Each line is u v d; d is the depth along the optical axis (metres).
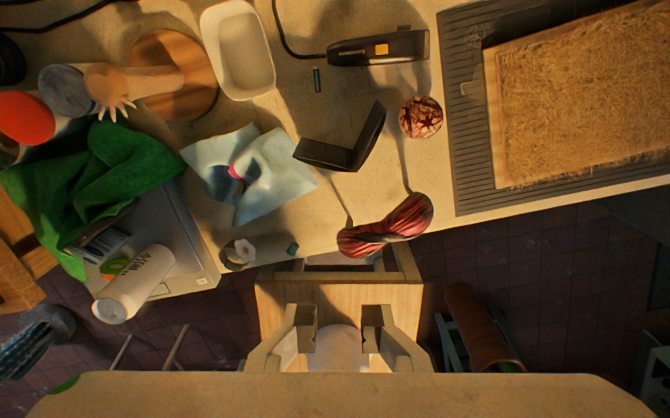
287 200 0.648
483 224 1.573
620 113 0.563
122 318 0.540
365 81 0.575
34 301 0.657
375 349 0.154
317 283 0.764
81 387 0.110
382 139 0.619
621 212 1.314
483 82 0.571
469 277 1.708
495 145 0.606
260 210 0.624
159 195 0.620
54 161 0.566
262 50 0.553
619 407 0.103
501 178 0.634
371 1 0.523
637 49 0.517
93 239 0.546
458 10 0.525
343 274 0.799
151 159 0.582
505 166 0.619
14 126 0.504
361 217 0.690
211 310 1.817
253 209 0.612
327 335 0.796
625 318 1.820
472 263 1.669
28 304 0.646
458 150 0.623
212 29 0.523
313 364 0.762
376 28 0.540
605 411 0.102
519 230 1.585
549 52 0.524
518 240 1.609
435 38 0.545
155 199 0.623
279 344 0.139
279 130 0.596
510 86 0.546
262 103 0.592
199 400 0.106
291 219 0.694
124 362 2.001
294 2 0.525
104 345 1.941
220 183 0.630
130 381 0.113
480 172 0.642
